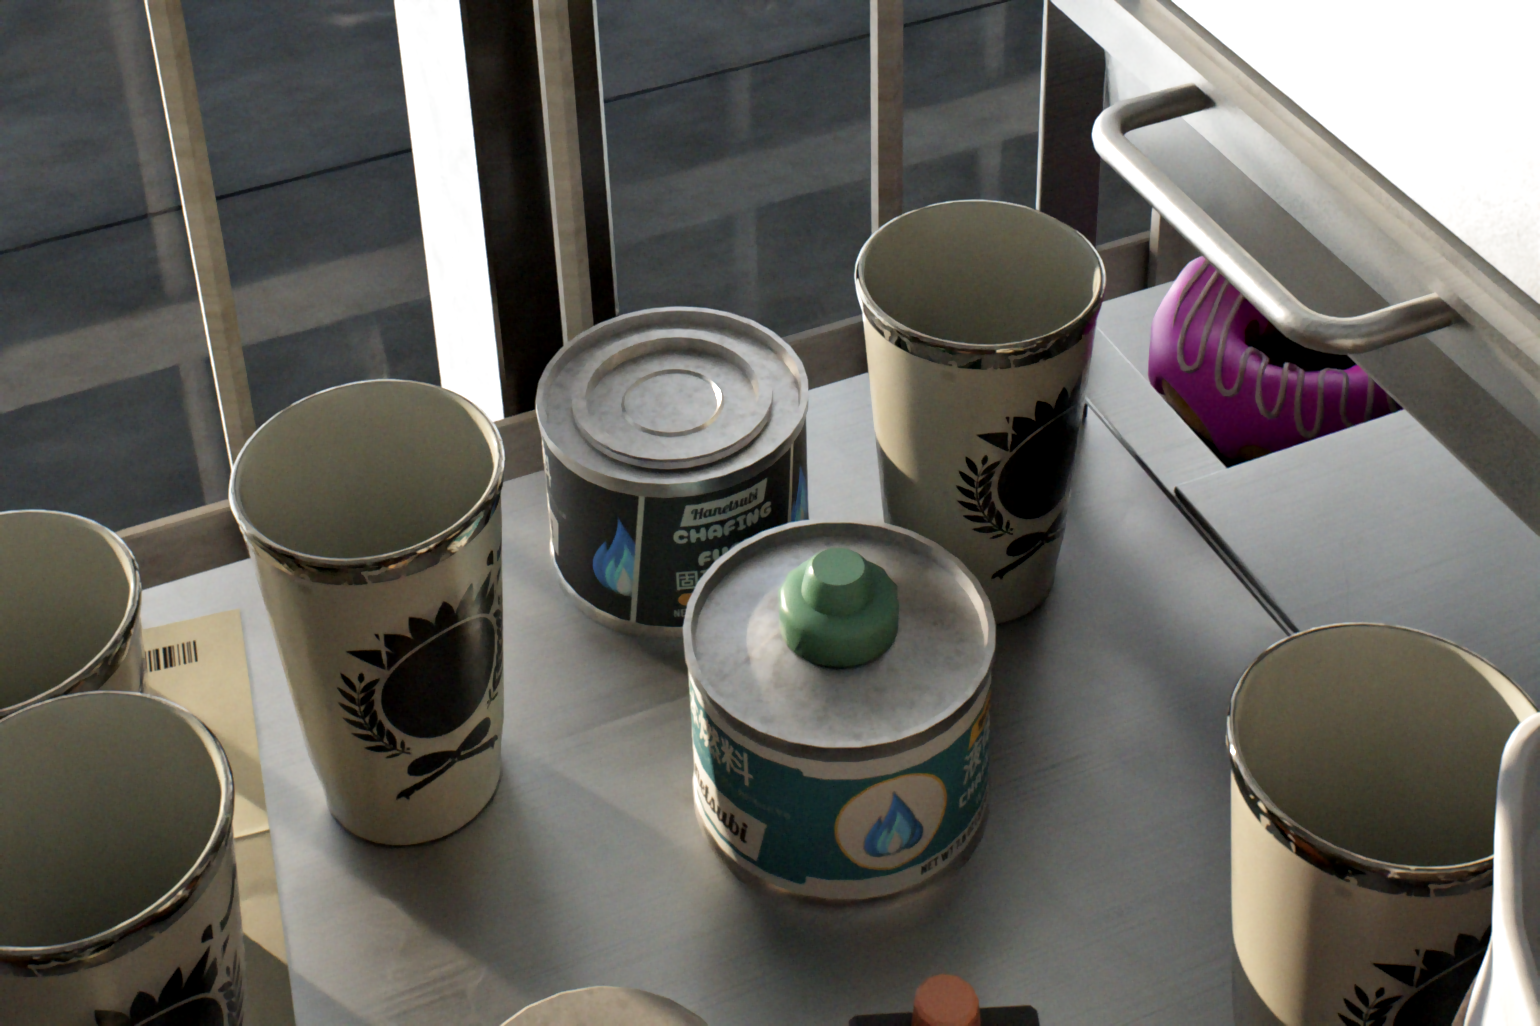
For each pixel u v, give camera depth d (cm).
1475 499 67.3
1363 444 69.5
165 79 73.2
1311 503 67.4
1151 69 61.8
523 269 85.7
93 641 60.3
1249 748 53.3
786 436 68.3
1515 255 49.2
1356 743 55.1
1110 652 68.6
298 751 66.7
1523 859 37.0
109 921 56.3
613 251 87.1
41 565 59.6
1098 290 65.2
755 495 68.1
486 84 81.4
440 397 62.7
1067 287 68.4
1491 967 37.6
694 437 69.1
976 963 59.5
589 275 83.4
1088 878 61.7
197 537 83.3
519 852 63.2
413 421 63.4
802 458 70.1
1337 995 50.7
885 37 83.5
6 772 53.2
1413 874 47.7
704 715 60.7
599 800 64.7
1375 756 55.1
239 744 67.0
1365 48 53.8
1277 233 59.9
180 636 70.8
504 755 66.2
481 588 60.1
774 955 60.0
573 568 70.6
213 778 52.4
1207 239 53.9
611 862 62.8
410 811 62.6
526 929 61.0
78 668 61.0
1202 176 63.0
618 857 62.9
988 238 69.6
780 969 59.6
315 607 58.3
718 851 62.5
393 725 60.5
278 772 66.0
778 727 59.1
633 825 63.8
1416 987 50.0
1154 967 59.2
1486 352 50.5
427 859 63.1
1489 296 49.6
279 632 60.2
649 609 69.4
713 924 60.9
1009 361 63.5
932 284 70.1
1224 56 57.8
